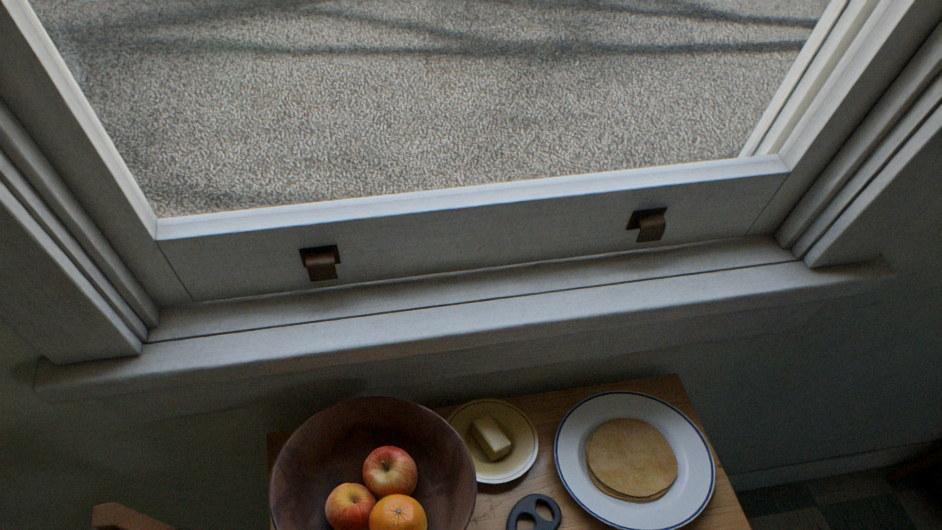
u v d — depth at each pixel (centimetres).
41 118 31.9
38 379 44.5
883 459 138.6
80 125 32.7
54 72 30.5
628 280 50.9
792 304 57.9
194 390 52.3
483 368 58.5
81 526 83.7
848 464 136.6
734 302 51.0
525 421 61.6
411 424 54.7
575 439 60.5
